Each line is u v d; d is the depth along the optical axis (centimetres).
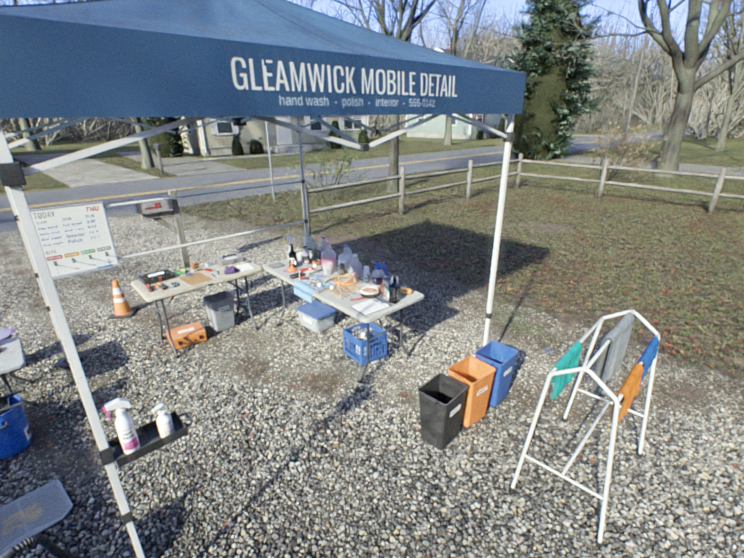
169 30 161.2
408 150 2771.8
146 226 929.2
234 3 245.6
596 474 285.5
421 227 914.9
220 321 468.2
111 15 153.2
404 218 992.4
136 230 895.5
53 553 201.6
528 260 701.5
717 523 250.0
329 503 263.5
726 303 541.8
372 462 294.0
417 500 264.8
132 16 162.2
